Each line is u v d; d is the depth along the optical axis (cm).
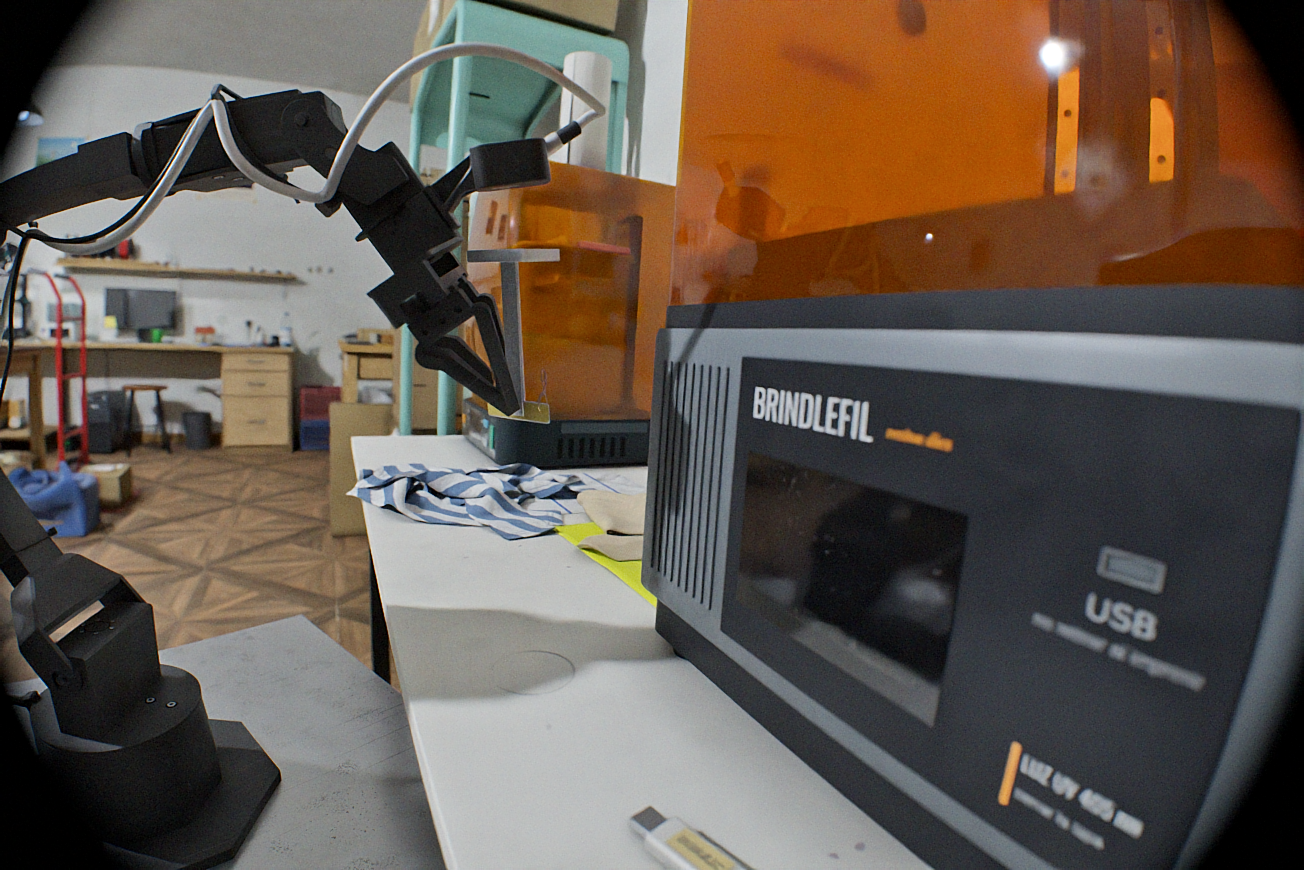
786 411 27.6
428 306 36.5
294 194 33.3
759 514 29.3
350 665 60.6
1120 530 15.4
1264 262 15.8
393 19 350.3
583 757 28.9
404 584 47.7
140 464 357.8
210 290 436.0
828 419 25.3
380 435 262.9
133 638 37.5
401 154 35.8
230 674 55.9
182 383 434.8
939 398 20.7
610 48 142.8
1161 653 14.3
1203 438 13.7
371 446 103.5
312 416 443.6
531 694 34.0
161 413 388.4
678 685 36.0
